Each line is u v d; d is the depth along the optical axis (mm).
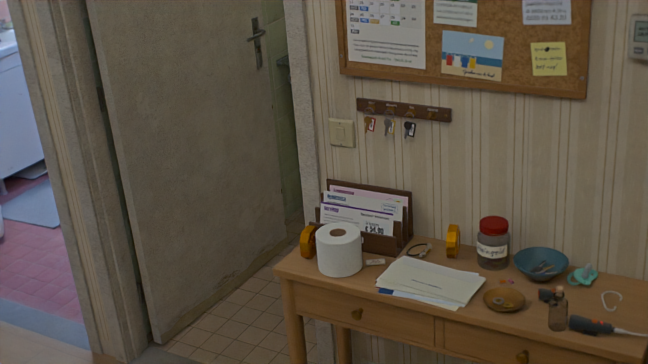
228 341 3194
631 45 1702
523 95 1893
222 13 3152
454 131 2021
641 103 1766
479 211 2078
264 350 3125
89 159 2779
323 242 1993
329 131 2200
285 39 3838
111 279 2966
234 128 3336
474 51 1896
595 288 1899
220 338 3216
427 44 1949
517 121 1927
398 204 2103
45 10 2551
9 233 4166
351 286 1983
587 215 1935
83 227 2923
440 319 1902
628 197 1867
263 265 3698
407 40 1970
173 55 2964
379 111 2092
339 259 1997
